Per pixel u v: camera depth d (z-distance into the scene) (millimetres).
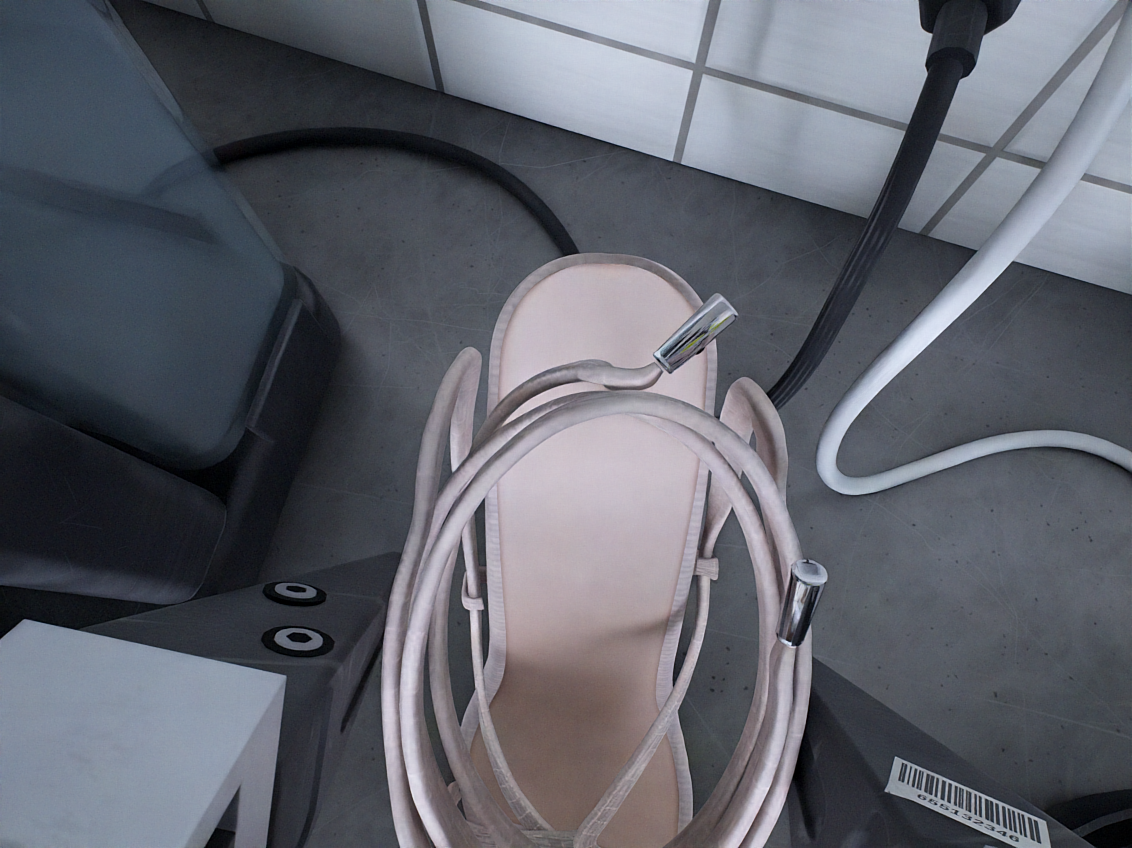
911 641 267
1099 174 254
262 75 322
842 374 293
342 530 273
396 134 309
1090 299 304
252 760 65
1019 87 233
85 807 54
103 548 172
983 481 283
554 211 309
